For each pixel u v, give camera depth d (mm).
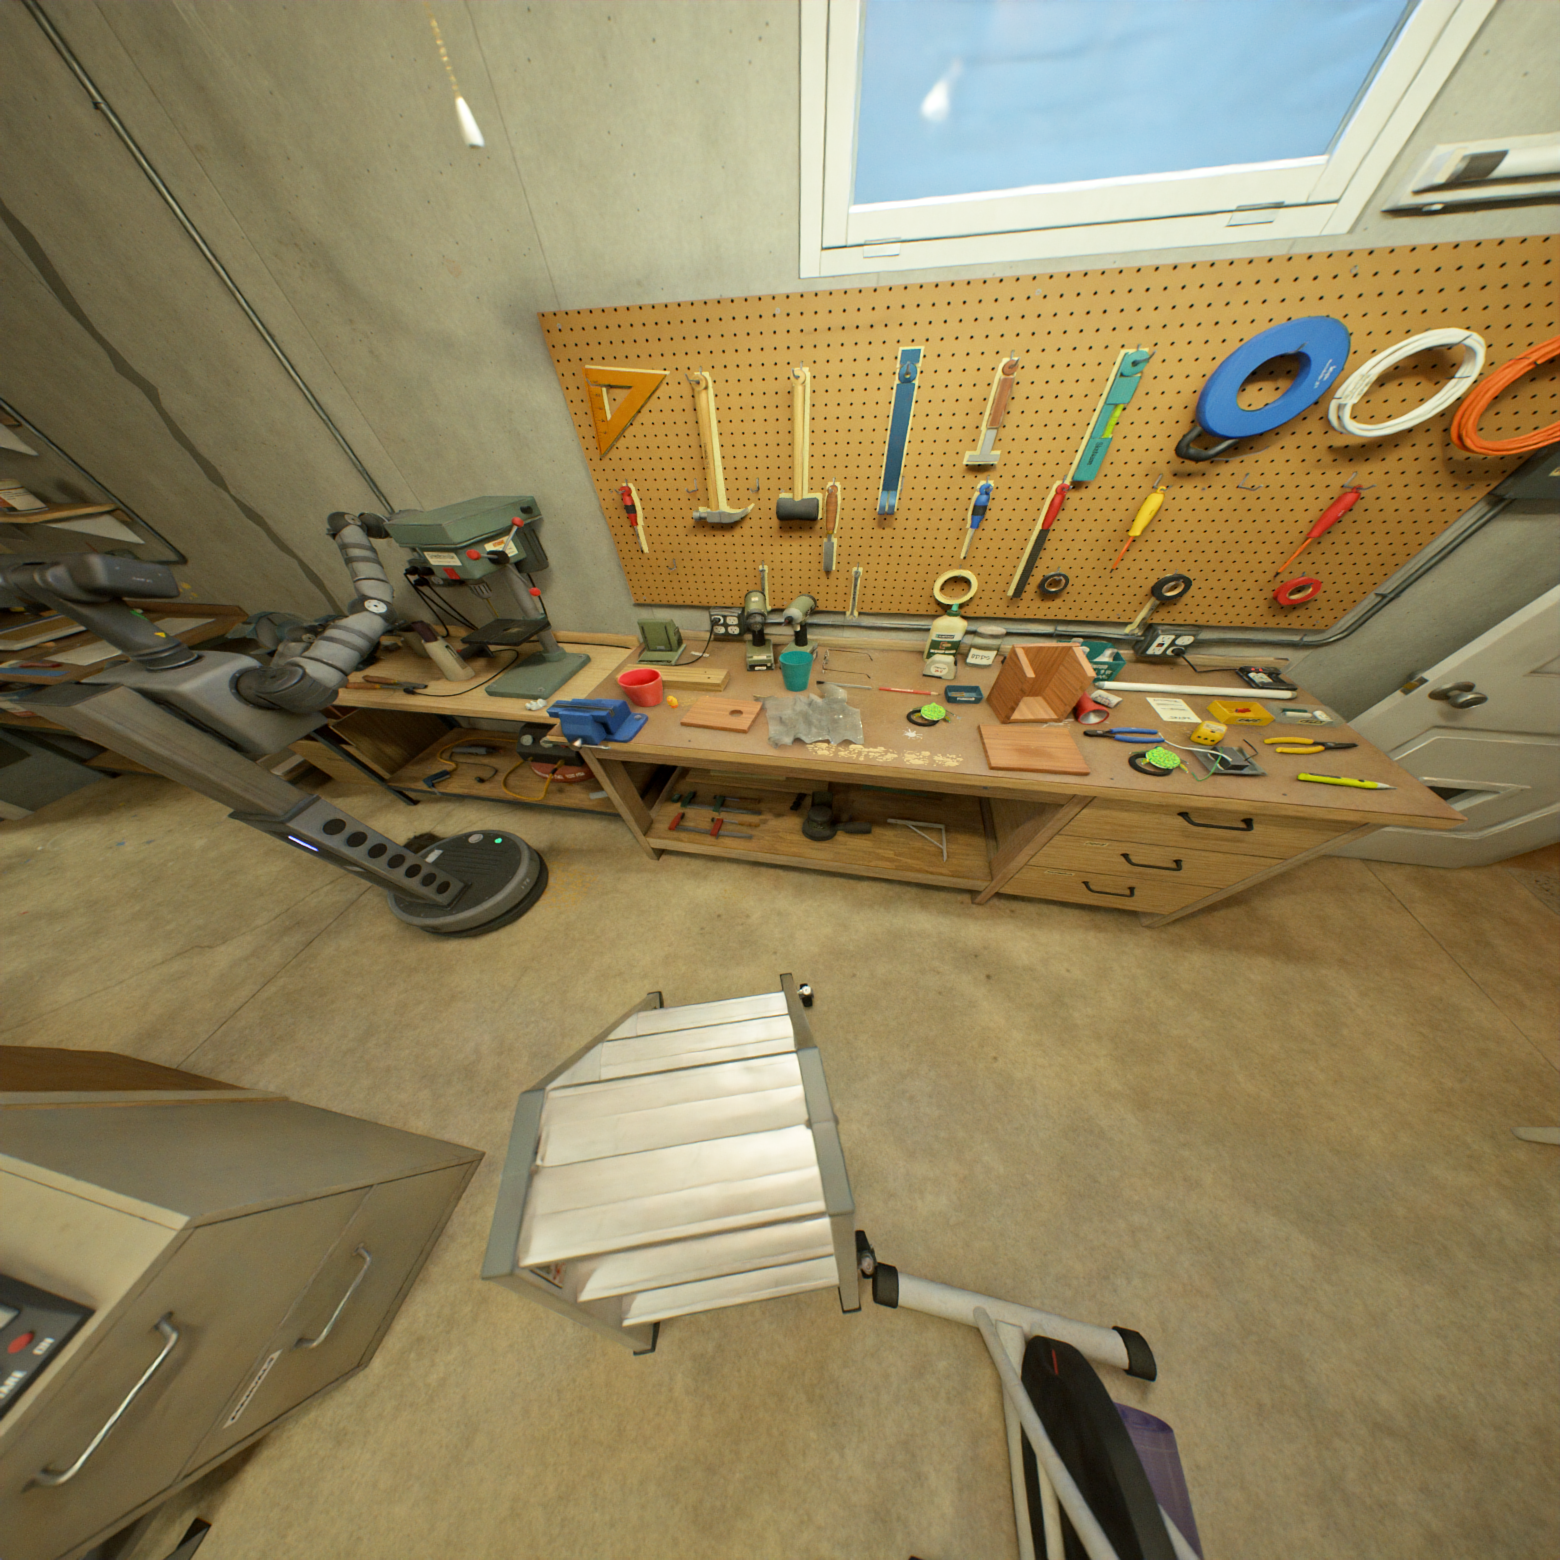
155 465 1339
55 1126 746
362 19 664
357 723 1873
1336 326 692
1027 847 1213
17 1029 1373
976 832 1570
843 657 1373
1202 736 987
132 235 913
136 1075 1134
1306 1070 1185
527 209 791
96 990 1458
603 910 1622
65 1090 923
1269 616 1118
